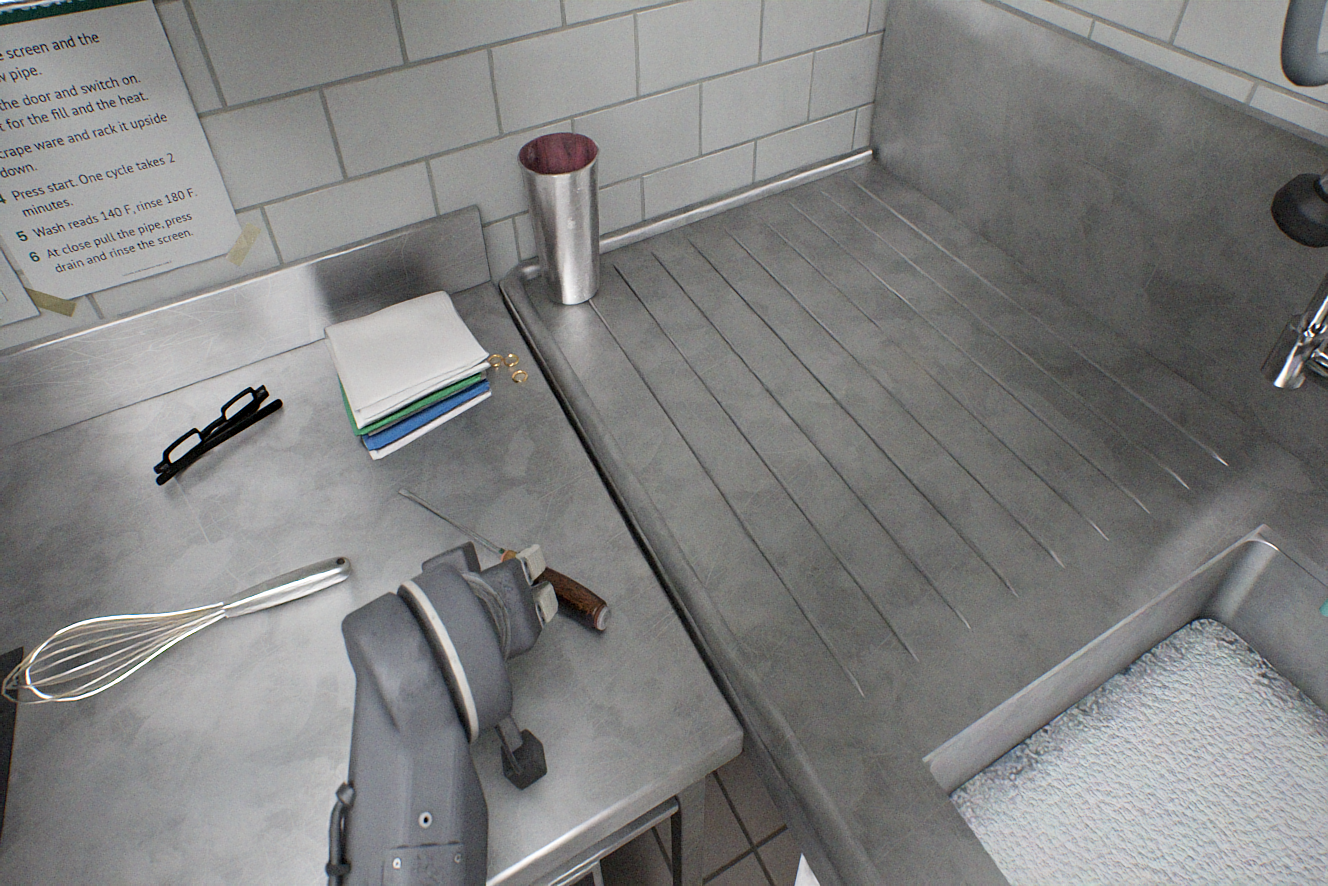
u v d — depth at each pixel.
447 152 0.985
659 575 0.782
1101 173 0.936
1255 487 0.801
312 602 0.742
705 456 0.855
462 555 0.531
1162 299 0.912
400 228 0.998
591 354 0.978
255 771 0.634
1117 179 0.920
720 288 1.064
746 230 1.160
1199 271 0.864
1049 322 0.993
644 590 0.741
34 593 0.759
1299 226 0.650
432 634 0.406
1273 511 0.780
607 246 1.126
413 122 0.944
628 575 0.753
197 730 0.659
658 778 0.621
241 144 0.865
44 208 0.805
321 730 0.656
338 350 0.914
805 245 1.128
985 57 1.038
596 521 0.799
